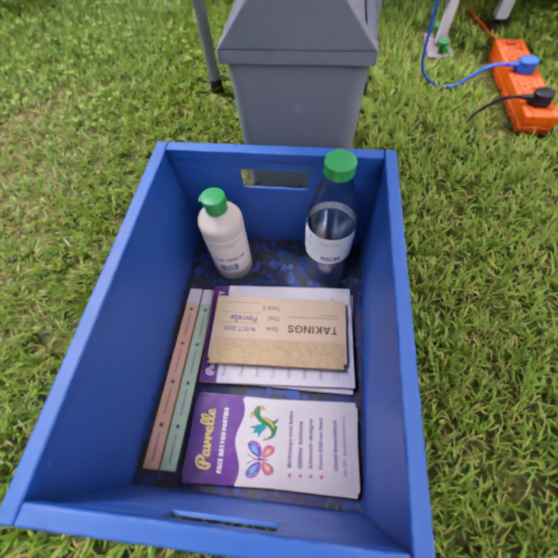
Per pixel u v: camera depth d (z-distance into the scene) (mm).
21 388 439
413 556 204
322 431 400
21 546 361
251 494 378
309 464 383
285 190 445
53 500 254
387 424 295
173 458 395
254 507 322
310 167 405
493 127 694
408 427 239
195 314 486
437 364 436
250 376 432
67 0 1026
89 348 285
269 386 431
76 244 582
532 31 844
